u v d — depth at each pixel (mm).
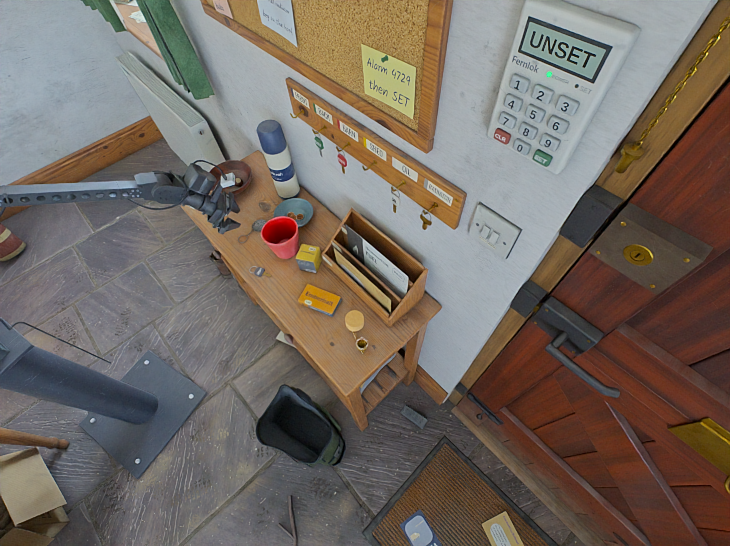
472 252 745
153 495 1491
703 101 352
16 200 773
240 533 1409
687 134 378
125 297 2002
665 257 446
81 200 850
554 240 596
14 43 1915
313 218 1187
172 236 2215
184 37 1117
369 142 754
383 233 946
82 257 2165
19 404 1718
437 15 455
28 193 777
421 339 1189
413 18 494
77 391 1240
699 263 420
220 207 1046
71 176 2465
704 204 405
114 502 1485
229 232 1173
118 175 2531
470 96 516
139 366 1774
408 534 1373
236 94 1214
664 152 404
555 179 494
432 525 1386
